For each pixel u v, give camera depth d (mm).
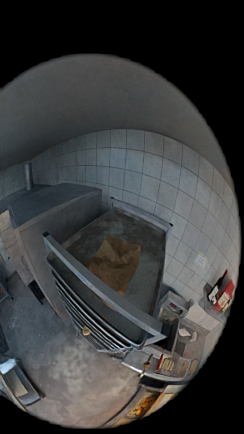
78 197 661
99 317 235
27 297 1783
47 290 709
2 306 1433
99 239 518
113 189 805
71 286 330
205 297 290
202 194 272
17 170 1498
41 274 613
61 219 611
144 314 172
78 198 664
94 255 435
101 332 320
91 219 879
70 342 1272
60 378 745
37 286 1828
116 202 709
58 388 578
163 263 358
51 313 1629
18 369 512
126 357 560
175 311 537
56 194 738
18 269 1093
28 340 1129
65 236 692
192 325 453
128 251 429
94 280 246
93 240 512
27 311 1554
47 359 968
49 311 1652
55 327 1441
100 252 435
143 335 187
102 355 1110
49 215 530
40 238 527
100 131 608
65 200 611
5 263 1886
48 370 813
